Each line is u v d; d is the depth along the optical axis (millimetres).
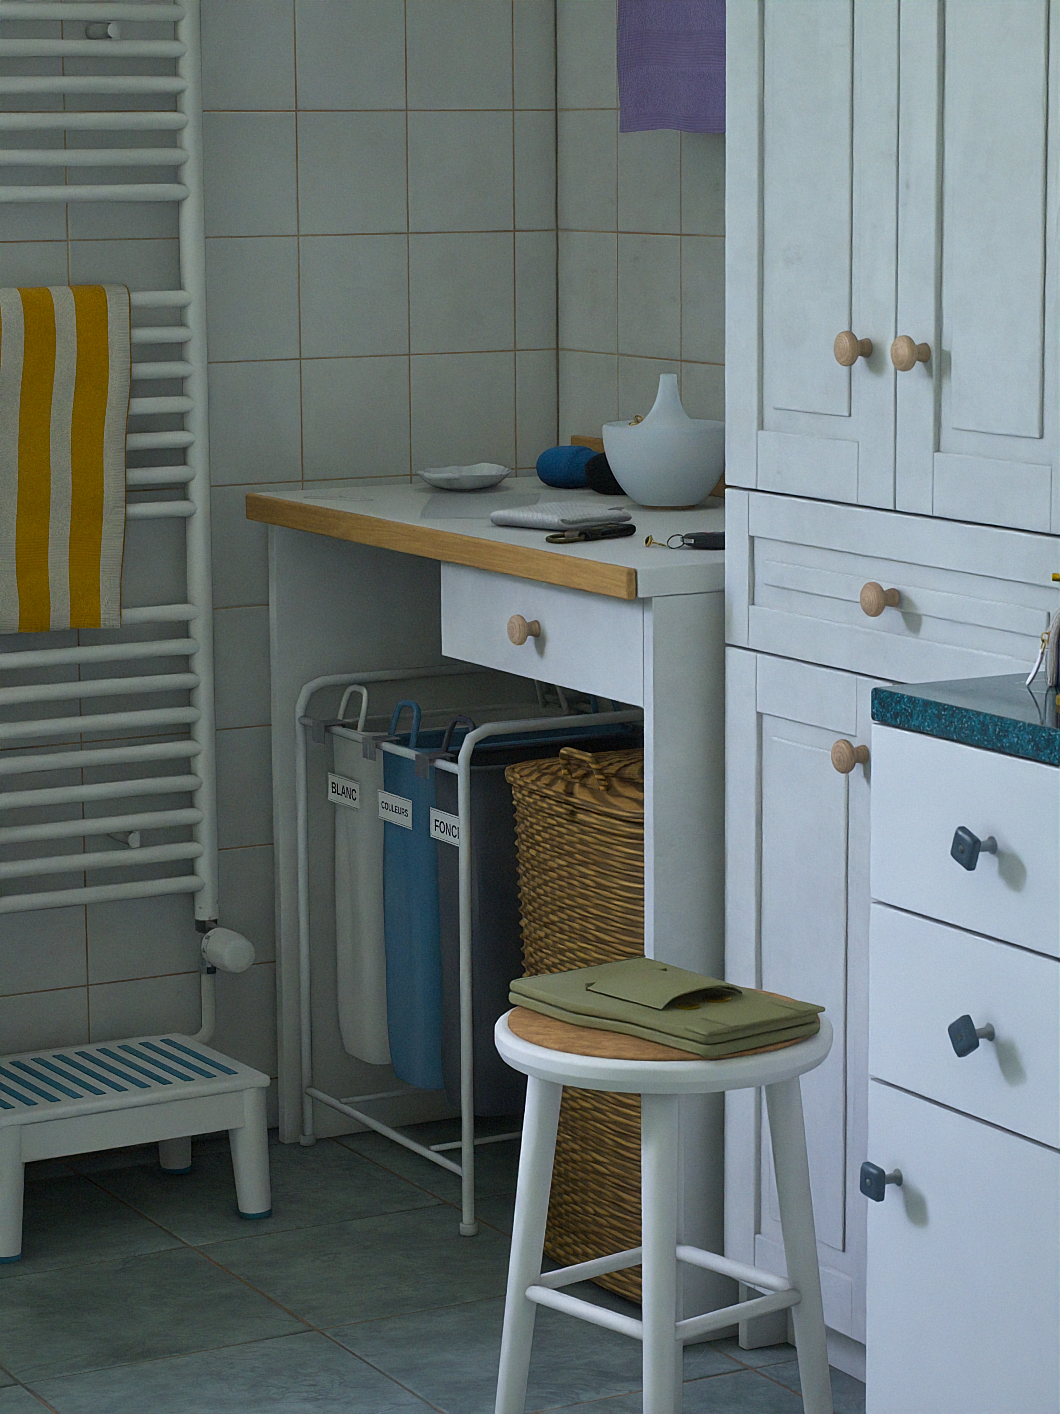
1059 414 3090
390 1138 4268
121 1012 4439
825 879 3480
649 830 3632
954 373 3225
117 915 4418
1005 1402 2840
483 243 4540
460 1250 4057
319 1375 3649
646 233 4397
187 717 4345
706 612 3621
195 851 4374
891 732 2903
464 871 4043
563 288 4586
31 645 4316
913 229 3257
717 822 3662
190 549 4325
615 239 4462
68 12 4152
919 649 3304
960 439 3232
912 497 3293
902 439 3300
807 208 3412
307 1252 4053
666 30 4101
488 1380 3631
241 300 4389
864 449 3355
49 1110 4025
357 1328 3793
